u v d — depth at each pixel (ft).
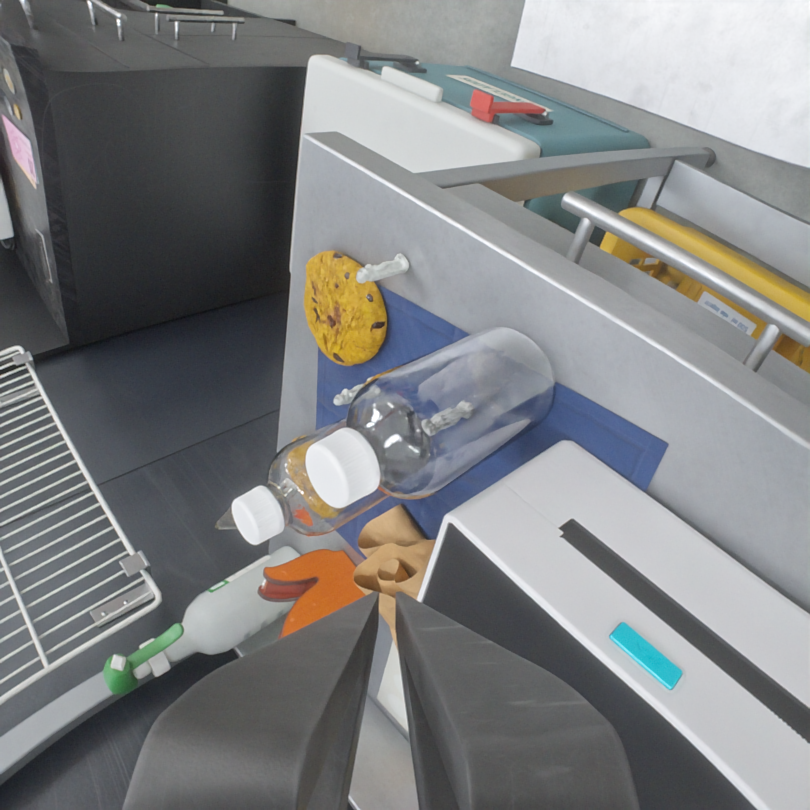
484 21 3.592
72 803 1.668
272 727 0.211
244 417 3.103
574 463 0.921
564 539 0.783
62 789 1.686
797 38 0.836
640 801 0.663
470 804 0.188
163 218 3.167
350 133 2.892
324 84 2.911
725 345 1.073
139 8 4.200
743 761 0.565
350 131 2.887
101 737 1.781
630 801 0.190
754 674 0.655
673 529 0.833
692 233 2.065
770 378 1.011
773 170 2.684
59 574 2.189
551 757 0.197
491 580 0.759
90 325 3.224
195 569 2.357
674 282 2.592
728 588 0.751
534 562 0.741
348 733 0.329
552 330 0.943
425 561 1.280
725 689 0.622
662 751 0.612
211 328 3.666
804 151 0.861
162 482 2.665
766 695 0.641
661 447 0.861
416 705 0.349
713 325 1.131
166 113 2.813
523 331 0.987
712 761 0.565
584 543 0.798
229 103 3.028
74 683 1.886
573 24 1.063
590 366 0.912
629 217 2.170
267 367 3.471
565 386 0.960
